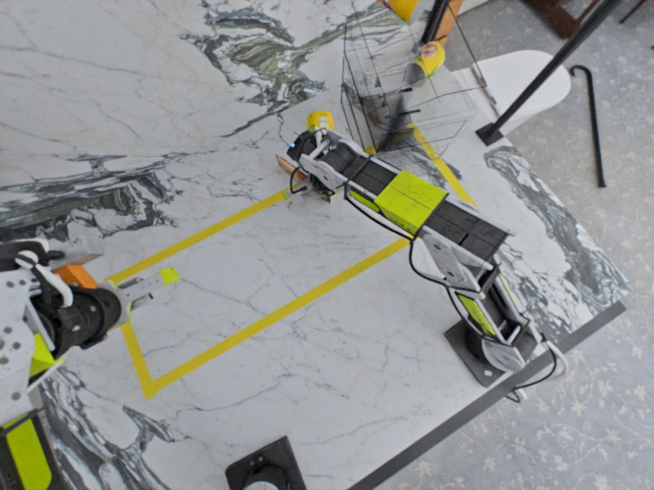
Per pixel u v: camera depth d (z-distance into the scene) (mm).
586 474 1278
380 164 404
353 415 592
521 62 1371
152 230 702
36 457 191
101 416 592
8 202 605
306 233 700
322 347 628
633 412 1346
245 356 623
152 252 687
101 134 579
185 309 651
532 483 1269
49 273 252
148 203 722
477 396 602
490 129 748
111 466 568
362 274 672
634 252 1557
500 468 1285
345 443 578
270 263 680
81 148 584
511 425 1331
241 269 676
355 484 562
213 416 592
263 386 607
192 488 558
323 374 613
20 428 189
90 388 606
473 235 329
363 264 679
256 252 687
